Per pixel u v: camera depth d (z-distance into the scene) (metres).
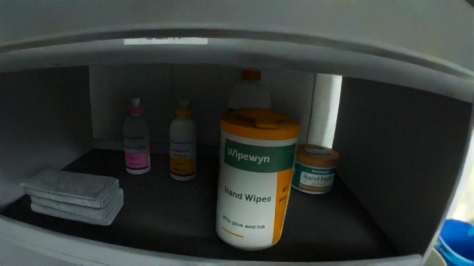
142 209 0.428
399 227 0.325
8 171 0.388
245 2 0.077
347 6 0.073
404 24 0.071
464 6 0.061
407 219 0.308
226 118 0.313
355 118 0.523
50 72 0.493
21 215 0.364
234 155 0.305
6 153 0.382
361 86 0.494
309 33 0.078
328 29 0.076
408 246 0.292
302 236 0.368
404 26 0.071
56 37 0.090
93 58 0.215
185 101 0.510
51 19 0.085
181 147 0.517
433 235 0.242
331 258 0.316
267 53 0.201
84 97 0.651
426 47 0.072
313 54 0.197
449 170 0.229
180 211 0.430
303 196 0.493
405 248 0.298
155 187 0.510
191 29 0.087
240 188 0.310
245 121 0.300
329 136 0.695
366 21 0.073
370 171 0.444
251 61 0.205
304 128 0.695
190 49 0.206
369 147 0.455
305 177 0.499
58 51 0.216
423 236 0.262
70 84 0.578
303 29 0.078
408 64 0.188
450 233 0.670
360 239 0.351
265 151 0.288
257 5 0.077
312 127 0.692
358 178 0.492
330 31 0.076
